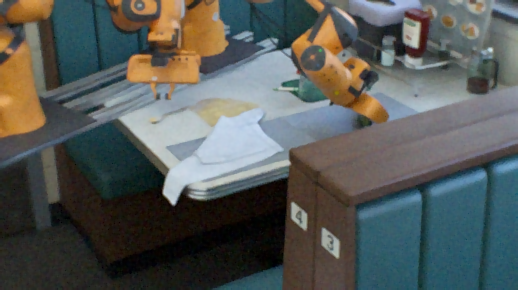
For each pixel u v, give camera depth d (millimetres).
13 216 3113
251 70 2620
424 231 1480
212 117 2305
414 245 1469
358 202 1348
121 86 2436
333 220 1392
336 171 1396
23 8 2009
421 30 2449
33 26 2857
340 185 1356
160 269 2938
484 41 2590
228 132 2170
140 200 2770
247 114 2265
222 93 2457
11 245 3084
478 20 2452
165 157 2093
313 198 1435
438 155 1445
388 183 1368
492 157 1478
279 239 3104
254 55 2714
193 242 3002
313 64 2000
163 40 2229
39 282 2875
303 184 1455
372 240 1411
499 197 1544
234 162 2059
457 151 1458
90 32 2855
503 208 1560
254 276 2124
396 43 2580
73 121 2204
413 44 2480
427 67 2385
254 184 2017
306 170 1435
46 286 2854
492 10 2508
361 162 1424
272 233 3141
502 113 1602
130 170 2657
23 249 3059
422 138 1511
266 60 2698
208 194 1959
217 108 2359
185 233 2922
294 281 1572
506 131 1528
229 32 2923
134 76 2294
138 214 2788
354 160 1433
